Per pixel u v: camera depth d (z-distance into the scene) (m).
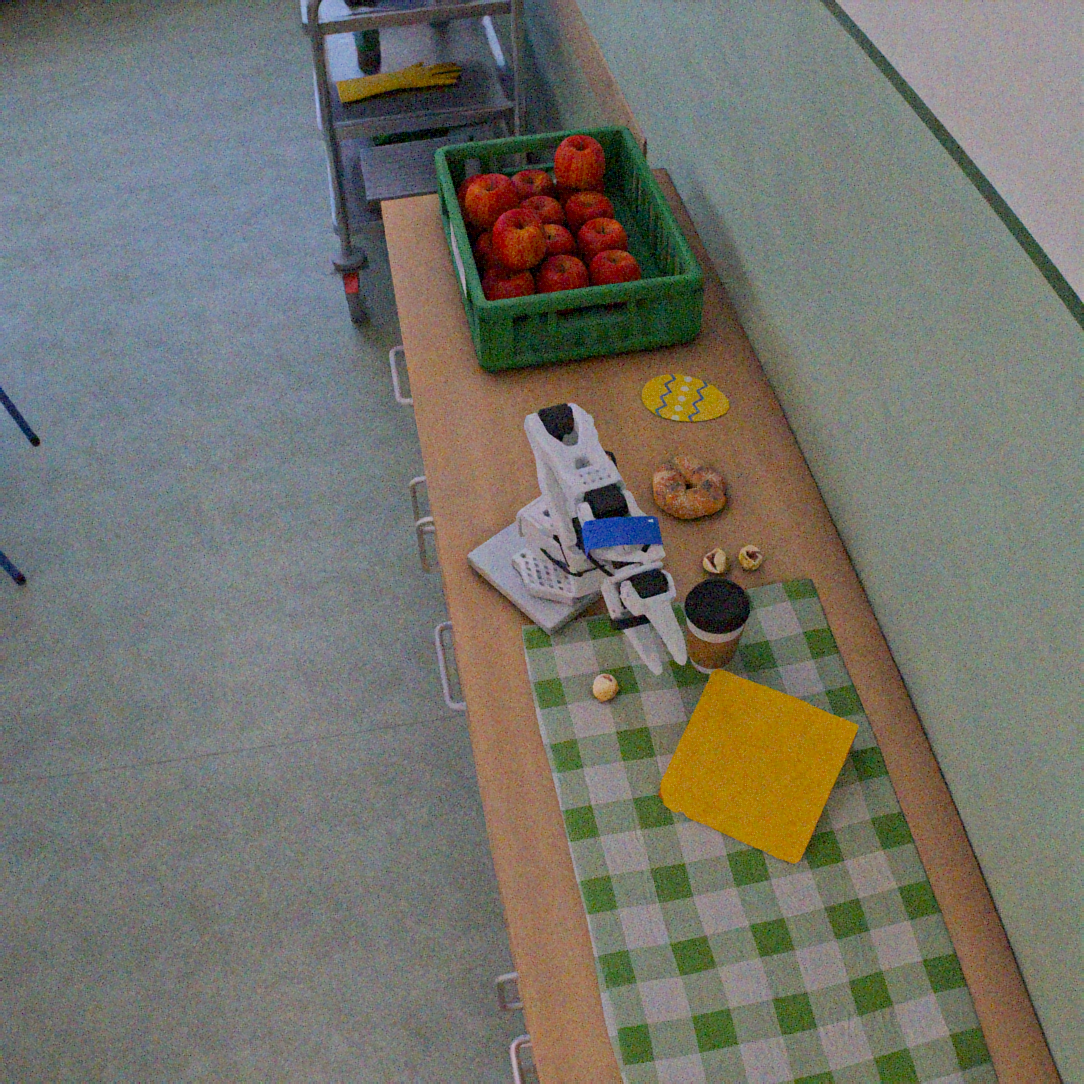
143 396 2.809
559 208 1.687
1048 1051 0.980
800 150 1.299
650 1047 1.000
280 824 2.079
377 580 2.437
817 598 1.323
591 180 1.689
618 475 1.142
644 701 1.240
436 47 2.891
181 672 2.291
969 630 1.078
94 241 3.242
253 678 2.283
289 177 3.417
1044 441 0.891
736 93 1.479
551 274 1.582
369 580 2.437
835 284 1.274
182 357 2.898
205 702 2.246
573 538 1.204
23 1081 1.747
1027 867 1.009
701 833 1.140
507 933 1.826
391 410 2.760
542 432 1.193
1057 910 0.957
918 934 1.063
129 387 2.831
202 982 1.880
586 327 1.536
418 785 2.132
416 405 1.534
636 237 1.744
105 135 3.637
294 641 2.340
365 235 3.213
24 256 3.212
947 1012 1.007
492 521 1.405
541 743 1.212
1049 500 0.898
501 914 1.969
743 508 1.415
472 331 1.590
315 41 2.405
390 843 2.056
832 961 1.050
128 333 2.966
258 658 2.313
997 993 1.022
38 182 3.471
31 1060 1.773
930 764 1.186
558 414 1.213
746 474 1.450
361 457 2.663
